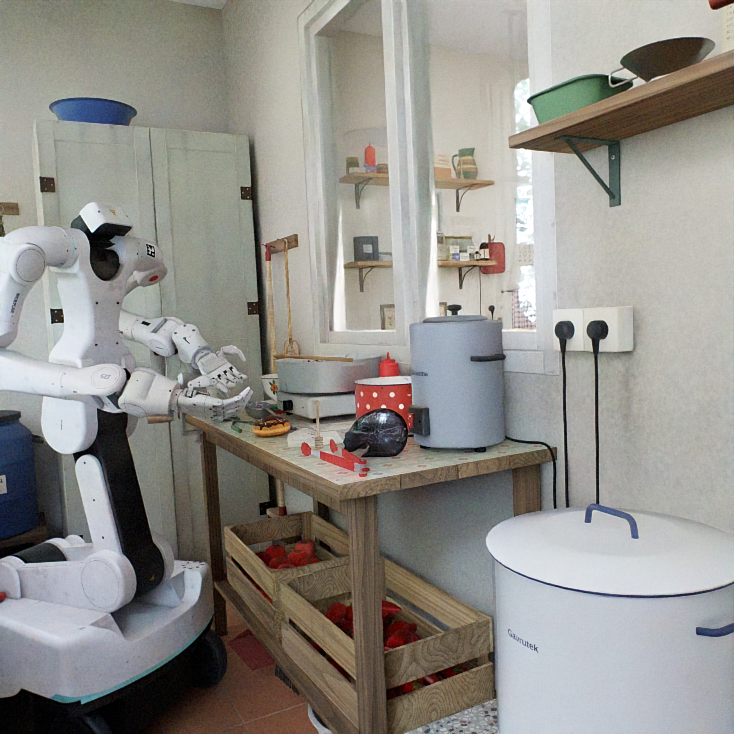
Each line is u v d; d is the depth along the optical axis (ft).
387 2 6.339
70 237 5.404
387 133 6.653
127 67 10.108
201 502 9.577
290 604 5.751
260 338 10.261
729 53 2.884
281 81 8.755
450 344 4.528
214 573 7.692
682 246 3.780
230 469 9.753
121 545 5.750
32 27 9.503
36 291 9.671
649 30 3.862
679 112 3.547
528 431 5.037
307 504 9.077
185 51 10.490
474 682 4.988
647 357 4.045
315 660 5.367
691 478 3.842
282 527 7.885
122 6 10.039
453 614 5.432
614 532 3.232
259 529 7.760
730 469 3.626
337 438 5.342
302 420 6.477
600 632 2.785
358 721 4.413
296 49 8.257
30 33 9.494
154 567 5.926
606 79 3.743
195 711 6.295
